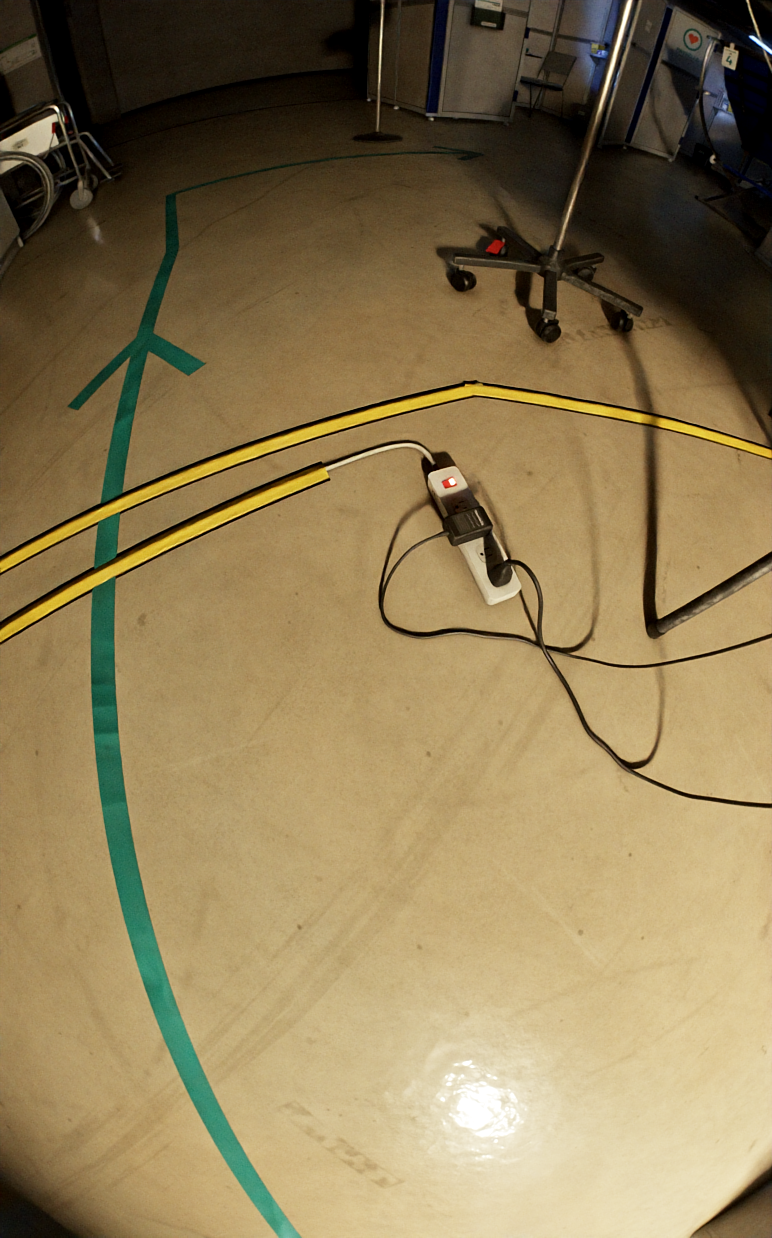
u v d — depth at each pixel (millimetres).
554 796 594
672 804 591
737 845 564
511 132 2023
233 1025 441
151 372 850
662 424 864
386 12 1385
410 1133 376
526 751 616
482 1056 442
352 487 752
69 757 565
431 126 1921
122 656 629
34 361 885
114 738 583
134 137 2323
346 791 585
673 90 1670
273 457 768
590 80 2035
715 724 638
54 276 1082
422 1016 469
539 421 834
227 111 2485
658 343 992
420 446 778
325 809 575
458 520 664
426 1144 366
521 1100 405
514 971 498
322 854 552
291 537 713
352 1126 378
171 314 935
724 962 486
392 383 847
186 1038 420
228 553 698
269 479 751
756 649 690
